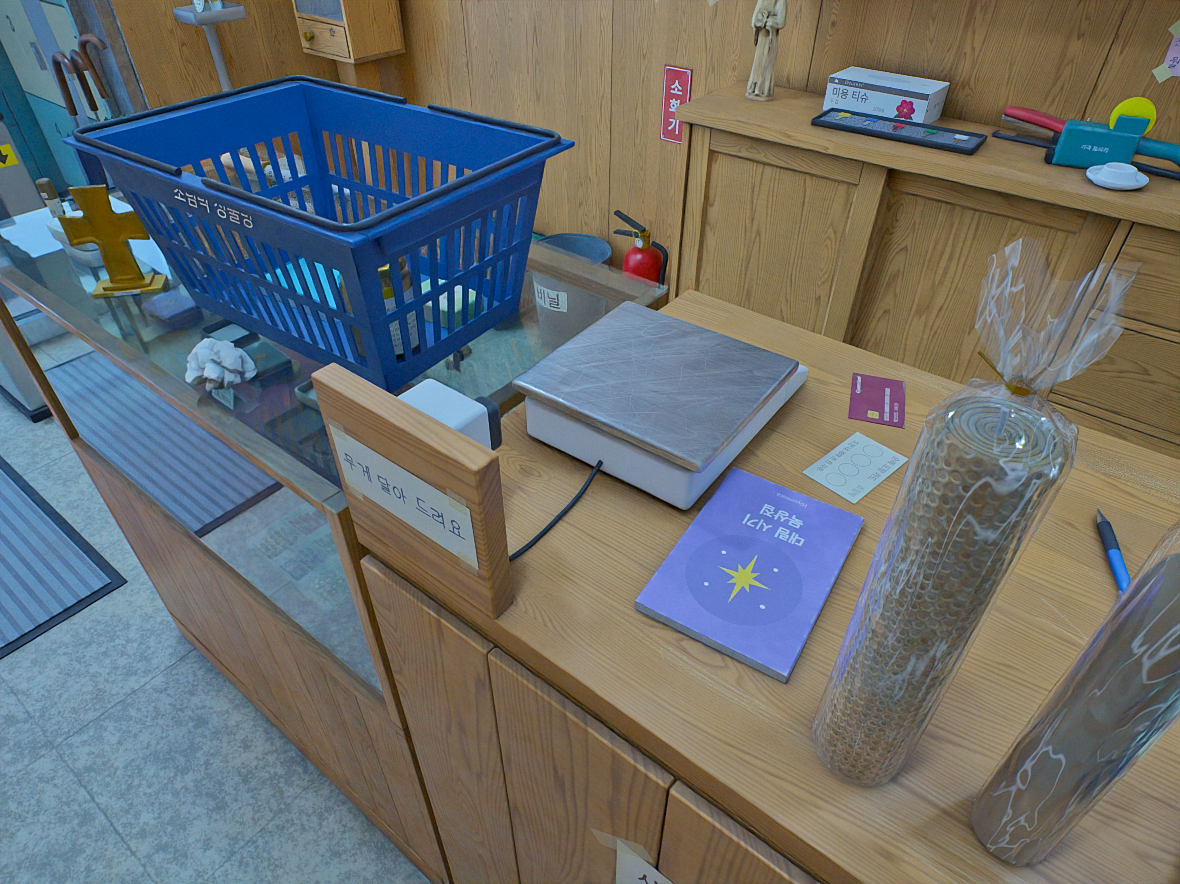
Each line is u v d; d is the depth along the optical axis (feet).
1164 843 1.414
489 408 1.854
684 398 2.127
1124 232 4.321
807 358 2.711
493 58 7.887
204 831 4.322
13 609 5.514
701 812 1.552
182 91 8.248
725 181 5.819
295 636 3.220
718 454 1.976
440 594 1.935
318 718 3.828
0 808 4.423
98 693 5.010
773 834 1.476
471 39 7.944
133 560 5.921
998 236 4.867
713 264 6.283
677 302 3.032
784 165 5.423
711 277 6.363
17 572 5.788
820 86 5.951
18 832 4.318
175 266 2.861
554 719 1.778
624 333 2.402
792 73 6.036
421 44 8.434
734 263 6.148
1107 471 2.236
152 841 4.280
